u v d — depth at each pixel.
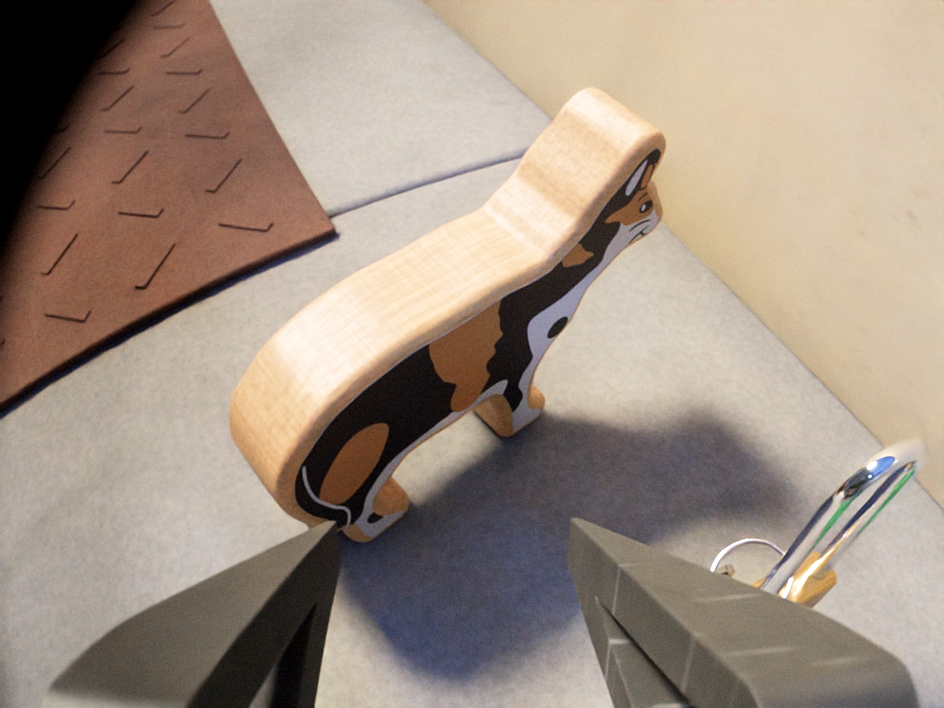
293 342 0.164
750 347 0.351
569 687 0.237
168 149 0.254
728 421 0.322
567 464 0.279
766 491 0.312
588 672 0.242
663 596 0.102
